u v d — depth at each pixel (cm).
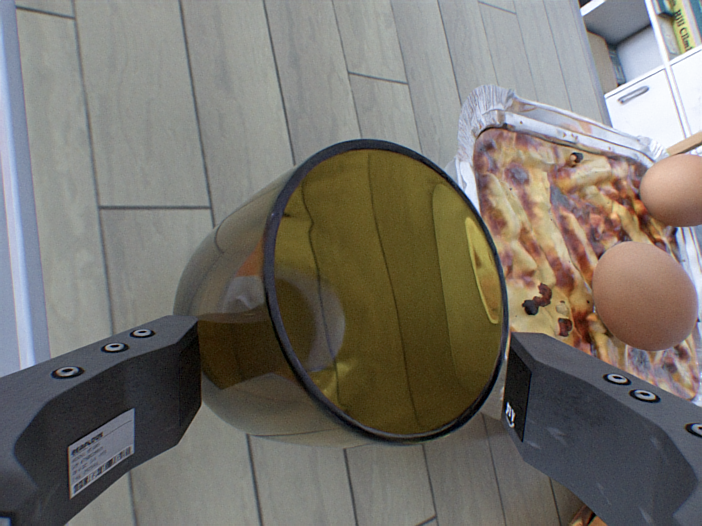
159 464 16.8
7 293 43.7
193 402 13.5
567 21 40.1
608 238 28.8
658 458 9.2
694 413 9.8
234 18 22.5
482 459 24.8
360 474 20.9
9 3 17.5
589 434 10.9
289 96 23.2
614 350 26.9
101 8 19.2
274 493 18.7
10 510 6.3
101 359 10.8
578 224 27.1
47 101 17.4
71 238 16.9
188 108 20.3
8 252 44.4
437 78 29.5
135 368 11.1
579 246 26.8
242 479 18.2
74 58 18.3
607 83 218.4
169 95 20.0
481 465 24.6
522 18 36.3
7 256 44.3
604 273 24.2
